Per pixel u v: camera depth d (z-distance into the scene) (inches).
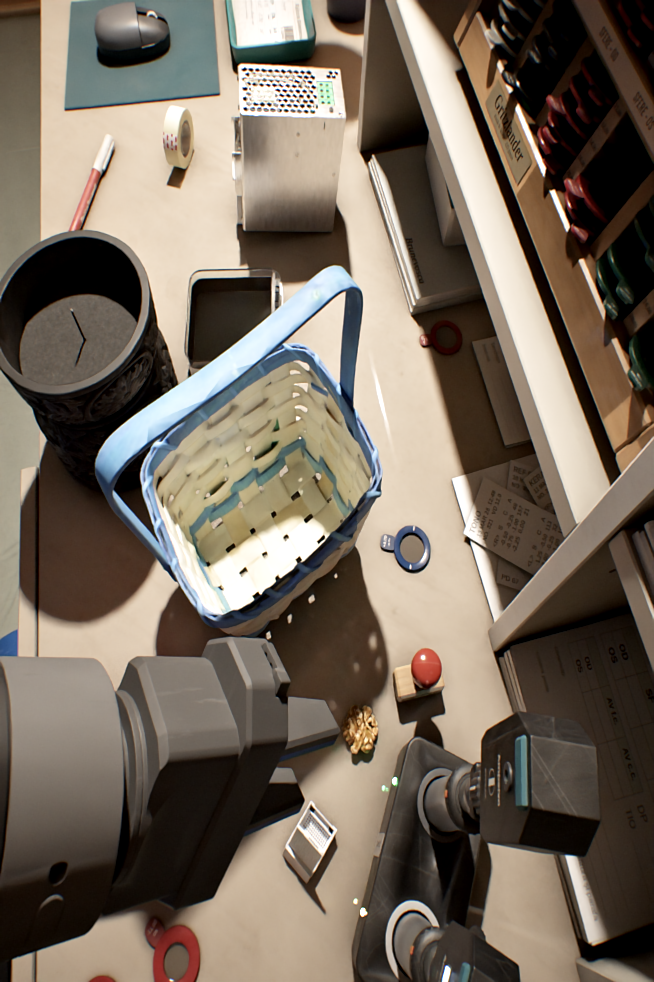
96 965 17.33
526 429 24.01
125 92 30.84
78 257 20.47
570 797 8.86
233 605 21.05
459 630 21.15
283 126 23.35
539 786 8.90
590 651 19.76
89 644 20.68
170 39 32.47
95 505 22.57
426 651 18.52
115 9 30.85
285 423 21.76
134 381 19.13
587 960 17.23
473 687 20.45
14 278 19.32
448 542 22.35
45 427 20.29
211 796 10.04
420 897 16.35
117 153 29.38
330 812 18.94
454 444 23.87
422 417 24.29
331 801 19.06
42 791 7.71
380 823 18.85
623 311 14.27
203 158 29.38
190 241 27.41
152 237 27.45
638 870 17.46
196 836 10.35
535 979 17.45
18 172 69.74
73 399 17.97
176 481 19.88
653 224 13.90
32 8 79.84
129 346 18.31
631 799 18.14
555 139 15.41
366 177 29.15
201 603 16.55
